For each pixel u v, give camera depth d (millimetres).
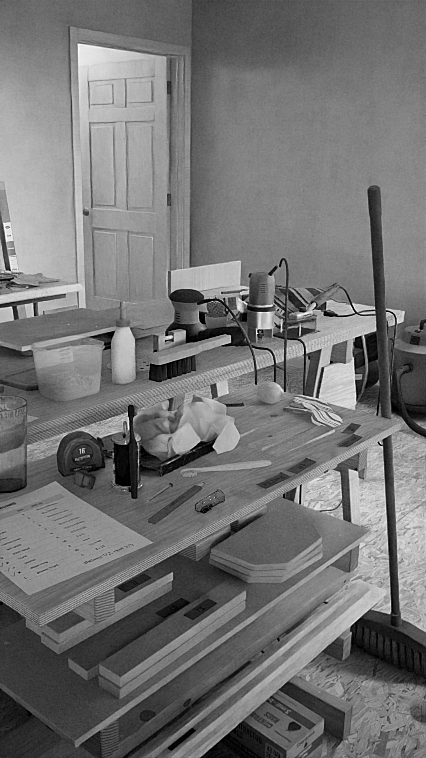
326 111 4517
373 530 2845
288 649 1653
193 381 1794
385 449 1746
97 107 5619
